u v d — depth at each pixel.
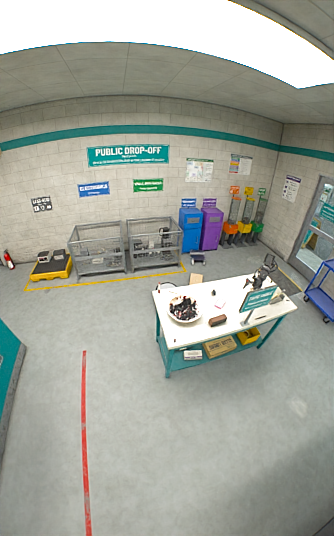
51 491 0.754
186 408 1.489
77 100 2.101
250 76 1.280
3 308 2.410
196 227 3.578
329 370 1.593
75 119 2.273
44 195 2.854
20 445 1.000
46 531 0.511
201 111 2.592
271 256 1.412
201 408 1.481
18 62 0.839
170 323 1.403
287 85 1.249
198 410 1.465
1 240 3.061
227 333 1.325
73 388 1.596
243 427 1.273
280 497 0.701
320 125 2.132
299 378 1.602
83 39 0.721
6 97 1.416
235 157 3.224
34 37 0.586
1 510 0.537
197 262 3.651
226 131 2.877
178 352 1.878
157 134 2.724
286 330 2.213
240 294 1.669
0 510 0.535
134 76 1.545
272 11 0.437
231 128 2.853
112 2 0.449
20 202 2.781
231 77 1.396
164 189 3.362
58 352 1.940
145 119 2.531
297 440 1.059
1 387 1.238
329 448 0.907
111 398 1.555
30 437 1.086
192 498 0.802
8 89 1.238
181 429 1.314
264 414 1.347
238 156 3.220
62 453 1.036
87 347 2.050
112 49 0.953
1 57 0.706
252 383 1.654
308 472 0.800
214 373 1.803
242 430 1.250
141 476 0.956
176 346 1.238
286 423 1.222
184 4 0.471
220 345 1.846
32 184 2.675
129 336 2.231
